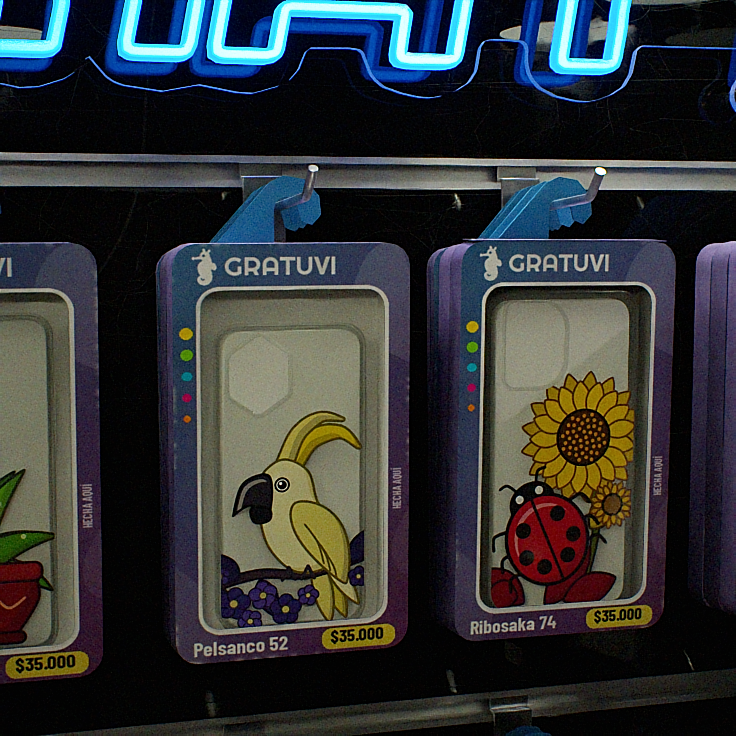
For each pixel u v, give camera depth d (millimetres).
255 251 717
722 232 858
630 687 865
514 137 819
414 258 805
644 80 839
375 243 734
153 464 770
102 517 764
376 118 796
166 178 775
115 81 736
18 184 744
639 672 855
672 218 848
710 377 818
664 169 856
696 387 833
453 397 757
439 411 780
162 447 747
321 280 728
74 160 751
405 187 802
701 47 828
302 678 798
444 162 808
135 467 767
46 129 747
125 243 761
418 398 810
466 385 750
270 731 805
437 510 787
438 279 784
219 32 737
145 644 773
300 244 723
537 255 754
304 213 737
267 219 732
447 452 767
